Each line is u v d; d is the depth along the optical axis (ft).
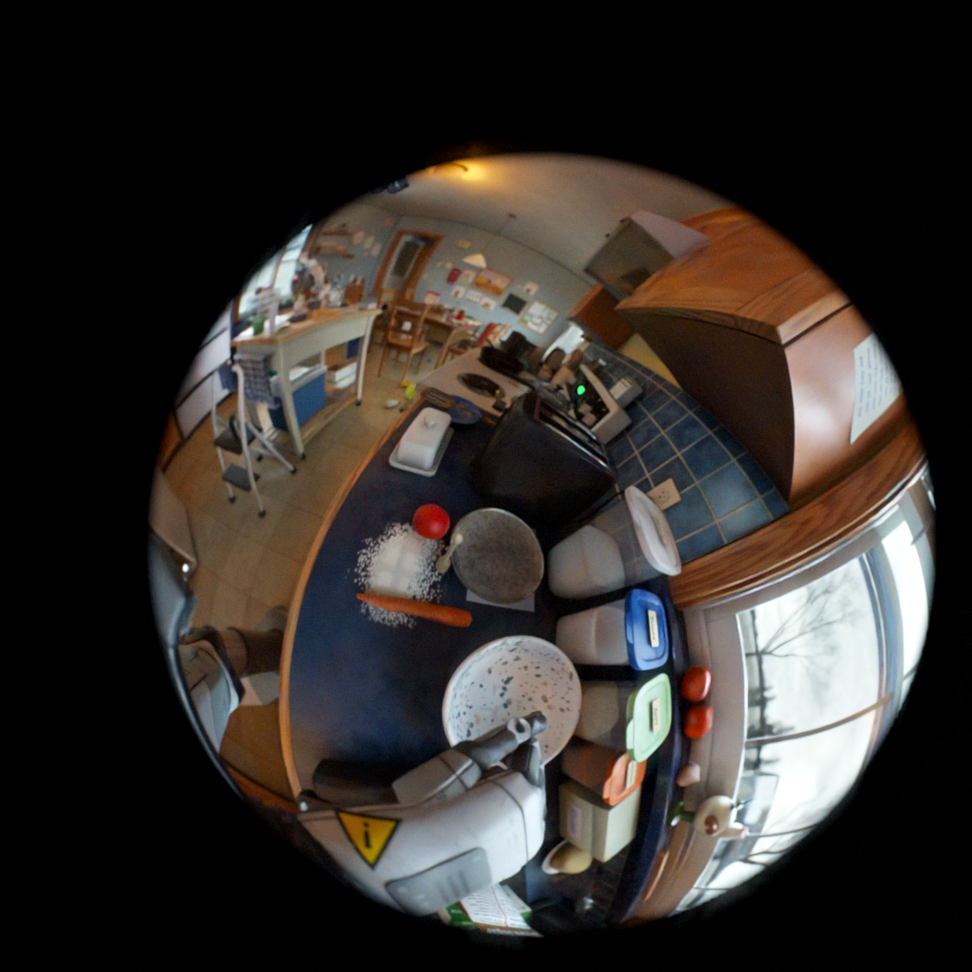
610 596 1.575
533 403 0.978
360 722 0.412
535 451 0.975
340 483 2.883
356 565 0.695
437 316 3.944
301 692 0.298
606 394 1.949
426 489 1.074
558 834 0.422
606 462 1.200
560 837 0.406
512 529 1.294
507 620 1.060
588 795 0.551
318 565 0.566
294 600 0.436
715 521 0.993
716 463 1.023
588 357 3.475
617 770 0.541
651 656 0.776
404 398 4.689
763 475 0.718
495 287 5.176
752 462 0.784
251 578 1.114
